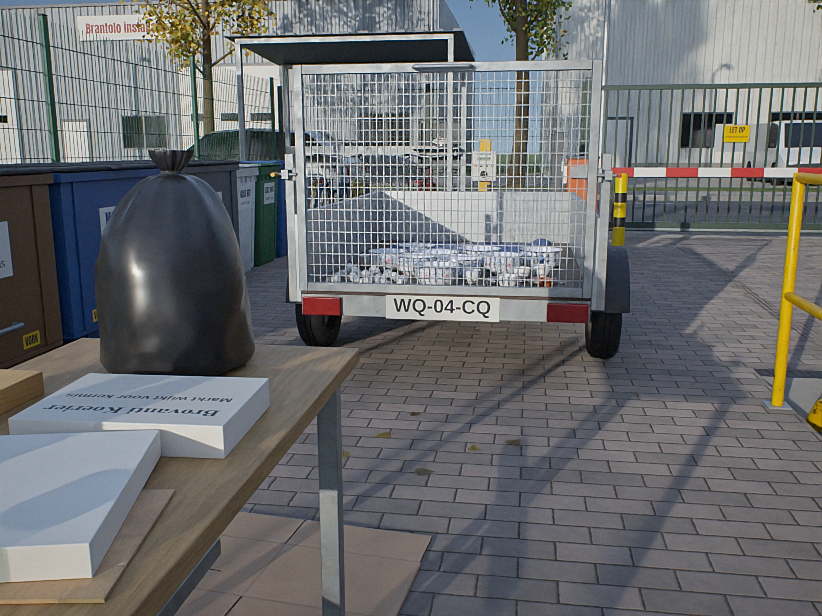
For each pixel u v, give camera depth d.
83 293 4.253
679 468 2.742
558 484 2.613
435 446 2.949
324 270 3.977
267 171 7.378
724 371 3.934
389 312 3.534
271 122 10.342
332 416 1.487
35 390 1.228
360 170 13.206
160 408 1.041
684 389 3.641
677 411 3.336
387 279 3.813
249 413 1.084
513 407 3.392
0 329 3.606
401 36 8.108
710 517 2.377
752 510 2.422
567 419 3.240
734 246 8.958
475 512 2.413
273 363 1.424
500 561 2.126
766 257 8.049
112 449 0.912
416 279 3.845
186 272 1.270
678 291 6.141
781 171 7.264
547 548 2.194
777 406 3.374
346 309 3.565
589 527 2.316
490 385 3.709
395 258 4.062
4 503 0.773
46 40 5.460
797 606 1.914
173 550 0.760
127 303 1.257
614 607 1.911
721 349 4.365
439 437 3.041
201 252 1.289
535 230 5.337
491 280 3.579
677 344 4.478
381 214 5.479
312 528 2.293
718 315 5.255
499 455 2.861
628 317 5.198
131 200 1.296
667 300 5.778
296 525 2.311
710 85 9.430
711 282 6.551
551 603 1.929
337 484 1.516
